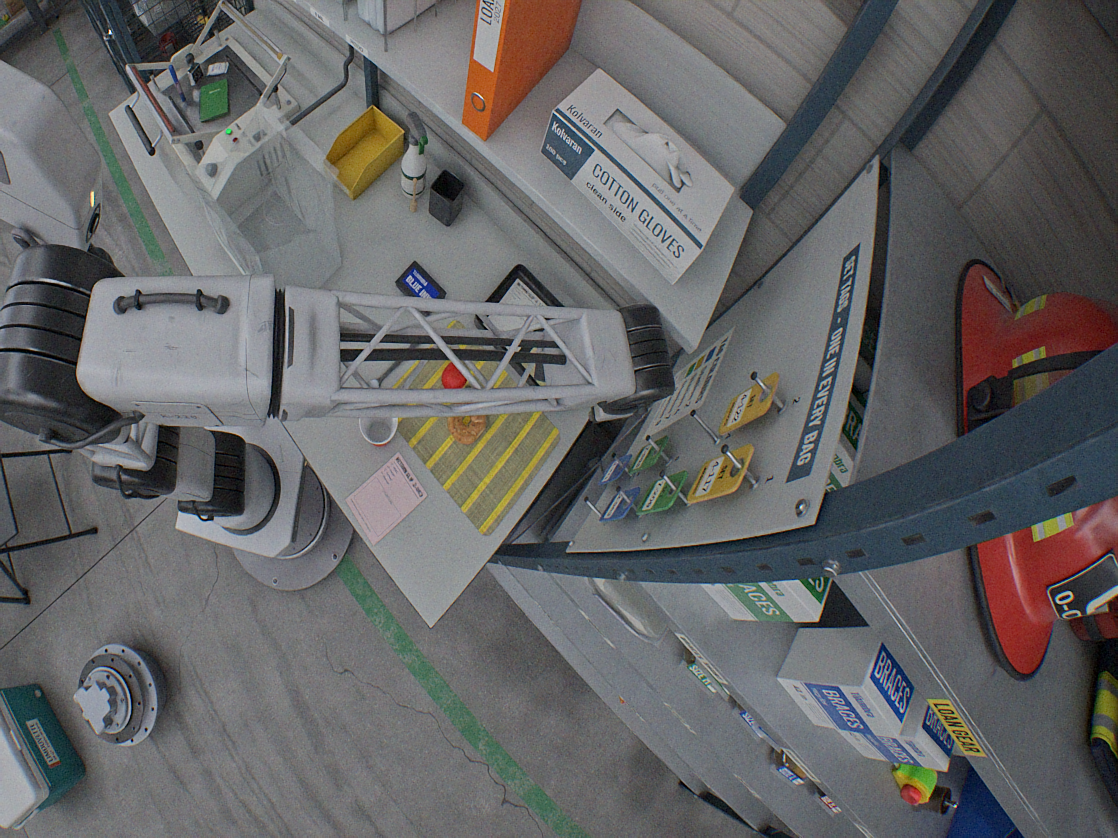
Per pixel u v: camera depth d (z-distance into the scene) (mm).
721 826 846
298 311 338
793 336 378
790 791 423
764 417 348
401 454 938
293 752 1228
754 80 496
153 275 2222
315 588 1531
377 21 717
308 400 323
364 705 1314
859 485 178
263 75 1497
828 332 307
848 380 241
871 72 344
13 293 304
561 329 459
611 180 512
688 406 578
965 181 264
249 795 1137
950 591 123
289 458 1131
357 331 426
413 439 951
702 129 576
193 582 1537
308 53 1583
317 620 1472
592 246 531
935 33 250
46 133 375
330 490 907
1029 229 185
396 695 1328
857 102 376
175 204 1290
